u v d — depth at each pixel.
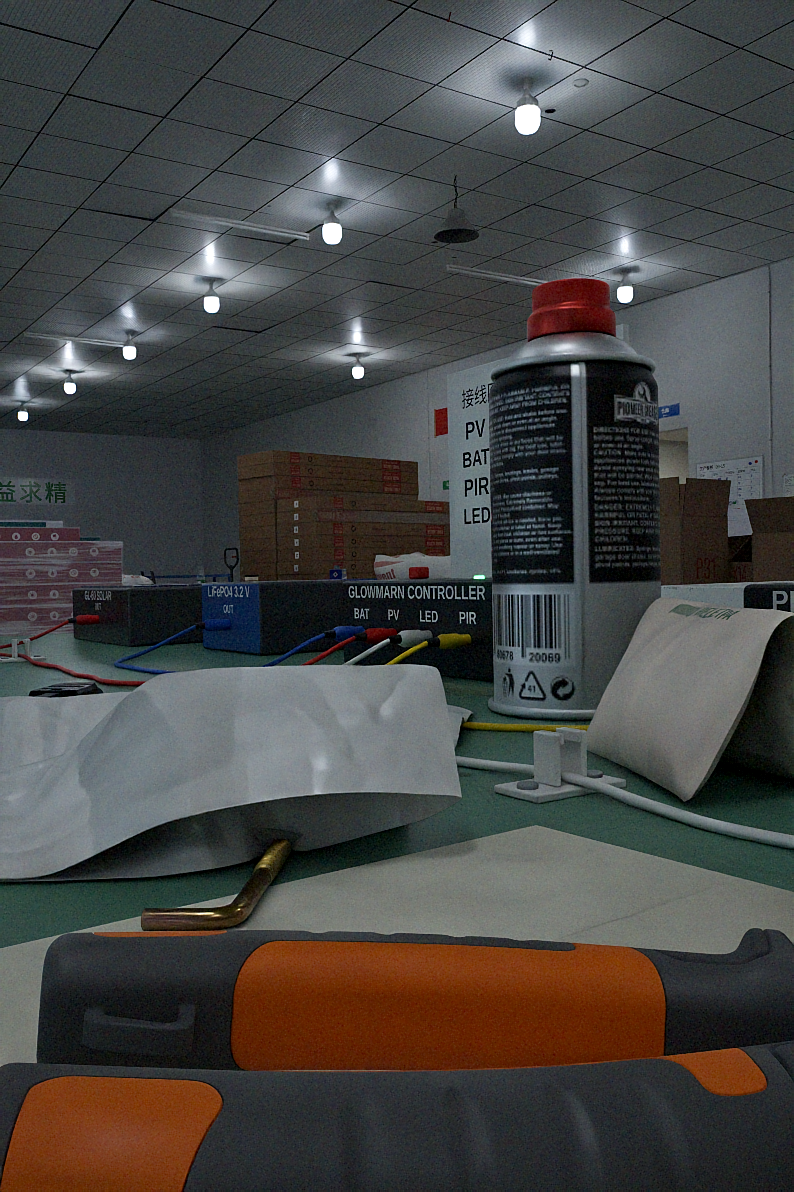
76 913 0.250
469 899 0.251
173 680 0.315
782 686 0.362
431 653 0.802
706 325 10.353
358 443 16.003
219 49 5.512
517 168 7.237
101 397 15.984
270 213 8.024
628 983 0.147
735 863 0.279
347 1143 0.099
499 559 0.575
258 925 0.236
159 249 8.845
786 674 0.361
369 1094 0.105
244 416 18.216
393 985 0.146
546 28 5.376
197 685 0.309
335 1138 0.099
